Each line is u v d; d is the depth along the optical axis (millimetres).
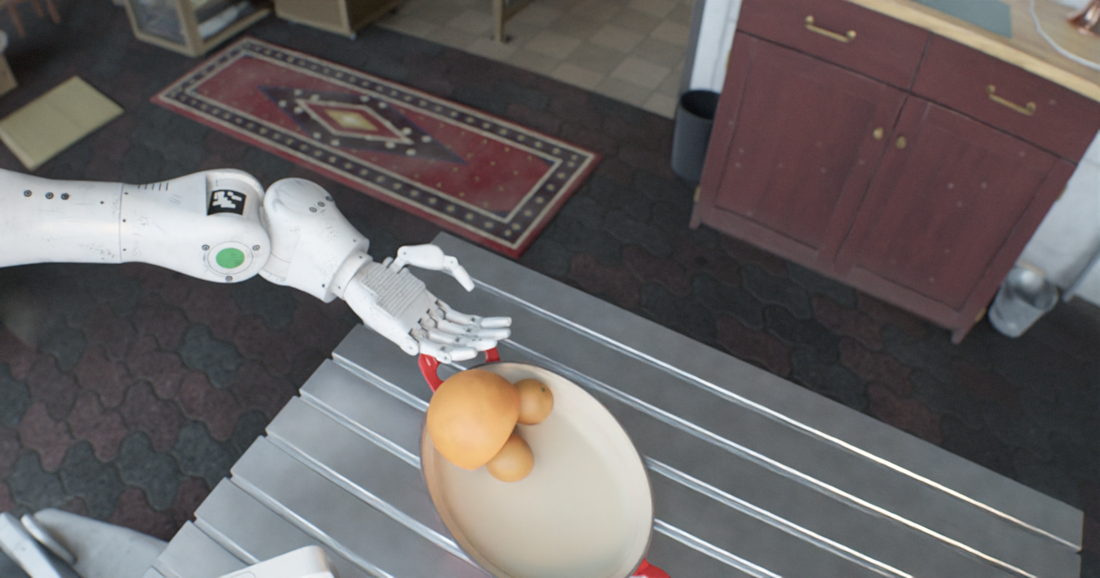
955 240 1631
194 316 1848
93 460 1542
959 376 1773
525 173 2252
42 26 3064
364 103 2504
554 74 2662
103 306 1861
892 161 1587
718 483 709
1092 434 1644
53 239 573
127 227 607
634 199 2195
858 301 1946
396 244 2042
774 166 1794
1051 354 1827
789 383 792
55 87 2654
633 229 2106
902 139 1517
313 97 2532
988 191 1495
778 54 1568
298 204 689
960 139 1456
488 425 646
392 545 658
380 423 747
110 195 602
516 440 679
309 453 720
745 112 1732
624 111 2512
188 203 635
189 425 1624
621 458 703
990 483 704
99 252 605
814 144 1685
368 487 697
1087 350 1838
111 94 2600
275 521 667
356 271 708
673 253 2046
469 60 2722
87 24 3041
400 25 2914
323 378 782
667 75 2687
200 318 1844
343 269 703
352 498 689
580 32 2894
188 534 651
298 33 2882
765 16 1520
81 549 1027
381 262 1995
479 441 645
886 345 1840
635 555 629
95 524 1062
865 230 1759
